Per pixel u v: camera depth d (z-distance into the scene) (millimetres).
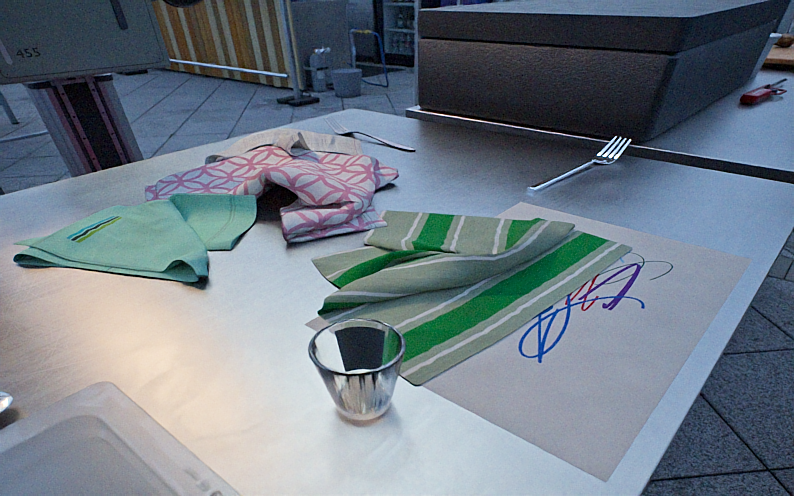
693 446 1166
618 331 340
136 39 930
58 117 1091
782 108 859
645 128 685
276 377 308
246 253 446
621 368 308
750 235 457
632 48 638
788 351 1446
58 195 576
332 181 491
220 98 4619
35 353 332
